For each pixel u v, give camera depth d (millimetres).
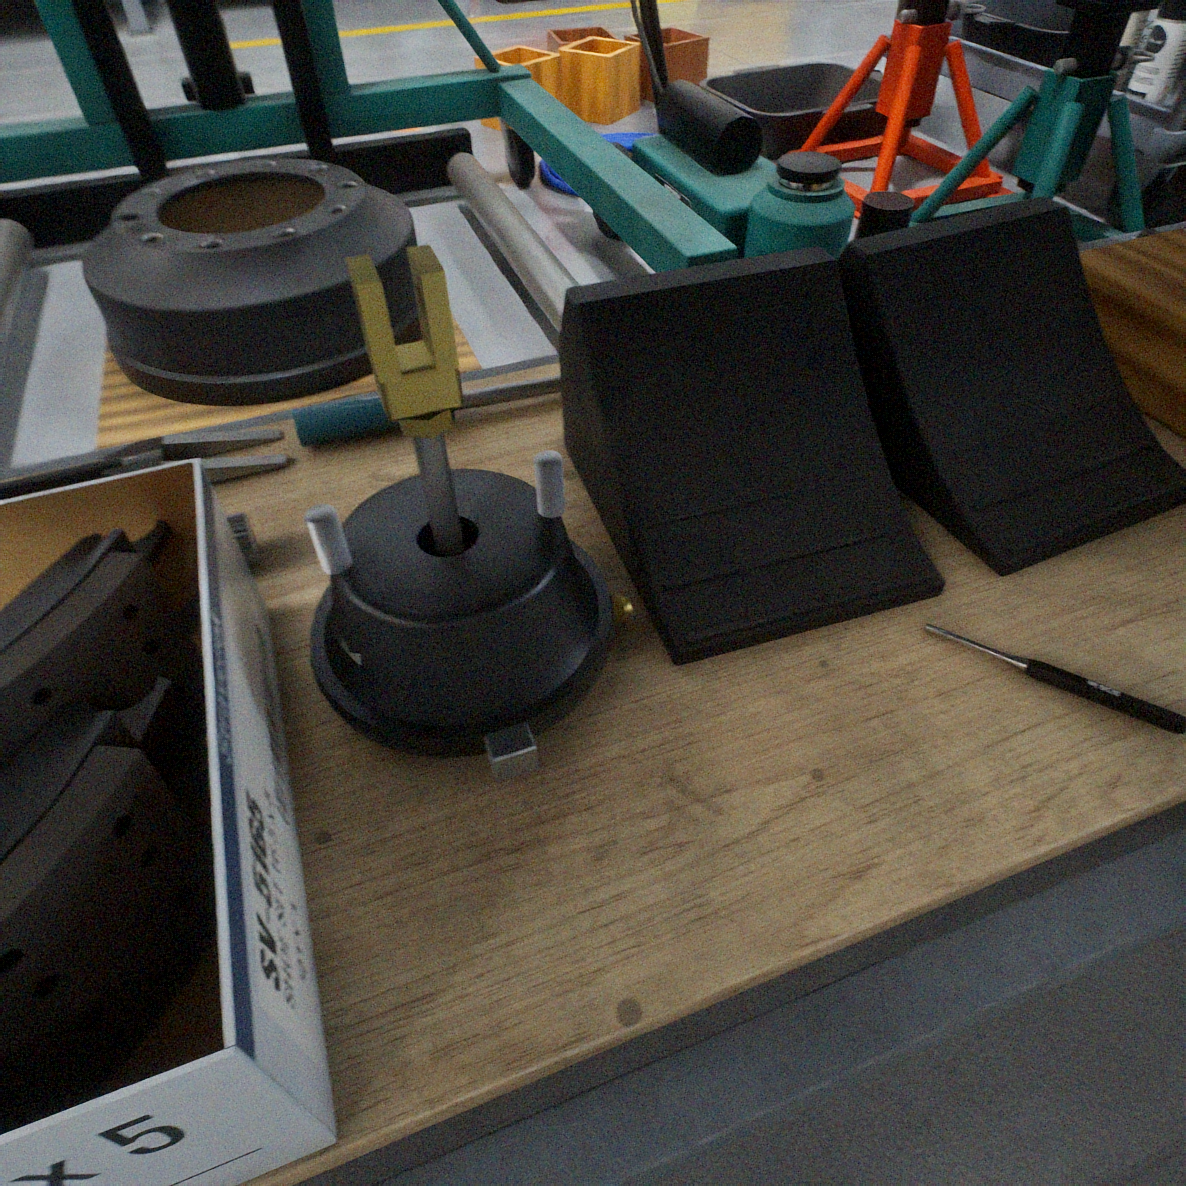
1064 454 615
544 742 481
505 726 429
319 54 1402
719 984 384
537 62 1805
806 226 1078
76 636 380
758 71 1875
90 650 389
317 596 569
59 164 1375
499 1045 368
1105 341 651
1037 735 477
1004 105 1968
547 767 469
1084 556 582
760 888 416
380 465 674
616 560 589
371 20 2761
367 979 389
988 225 621
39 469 711
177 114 1391
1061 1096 521
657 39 1387
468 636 406
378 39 2567
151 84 2249
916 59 1422
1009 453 606
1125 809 443
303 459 682
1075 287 646
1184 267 704
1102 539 594
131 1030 360
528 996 382
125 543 429
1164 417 686
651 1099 368
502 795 457
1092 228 1386
